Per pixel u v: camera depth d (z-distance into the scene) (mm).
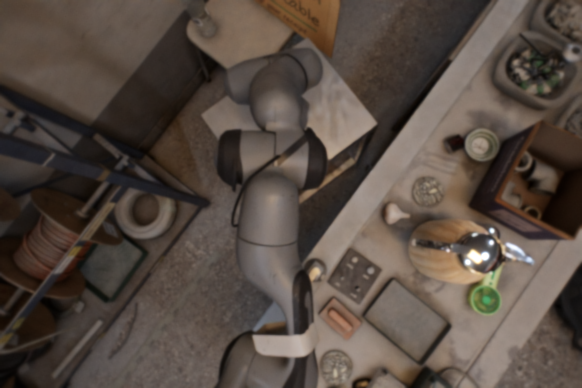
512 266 1011
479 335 994
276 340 634
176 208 1818
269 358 652
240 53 1515
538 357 1701
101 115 1539
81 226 1339
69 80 1301
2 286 1514
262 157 641
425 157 1070
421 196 1043
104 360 1863
